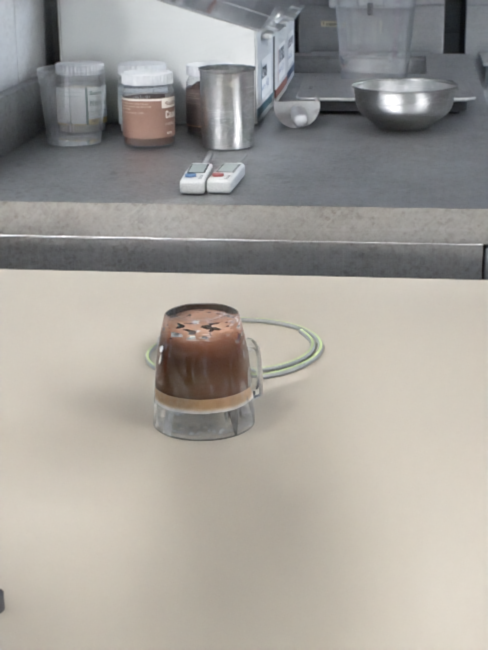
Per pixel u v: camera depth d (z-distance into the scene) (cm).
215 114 180.9
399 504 88.0
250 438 99.2
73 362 116.2
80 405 106.2
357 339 121.5
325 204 148.8
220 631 72.9
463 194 153.1
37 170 170.0
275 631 72.8
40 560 81.0
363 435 99.5
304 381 111.0
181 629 73.1
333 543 82.8
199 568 79.8
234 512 87.2
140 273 144.2
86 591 77.3
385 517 86.2
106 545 82.8
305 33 492.1
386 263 148.9
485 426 101.0
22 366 115.4
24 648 71.4
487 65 455.3
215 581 78.3
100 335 123.5
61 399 107.5
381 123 195.3
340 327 125.0
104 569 79.8
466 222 146.3
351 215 147.7
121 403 106.5
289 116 199.1
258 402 106.4
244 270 151.2
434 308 130.5
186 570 79.6
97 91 195.6
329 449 97.1
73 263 153.5
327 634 72.4
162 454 96.5
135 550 82.2
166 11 199.2
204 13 199.6
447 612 74.5
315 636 72.2
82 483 91.8
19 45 192.4
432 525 85.0
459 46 545.0
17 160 176.9
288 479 92.1
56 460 95.7
